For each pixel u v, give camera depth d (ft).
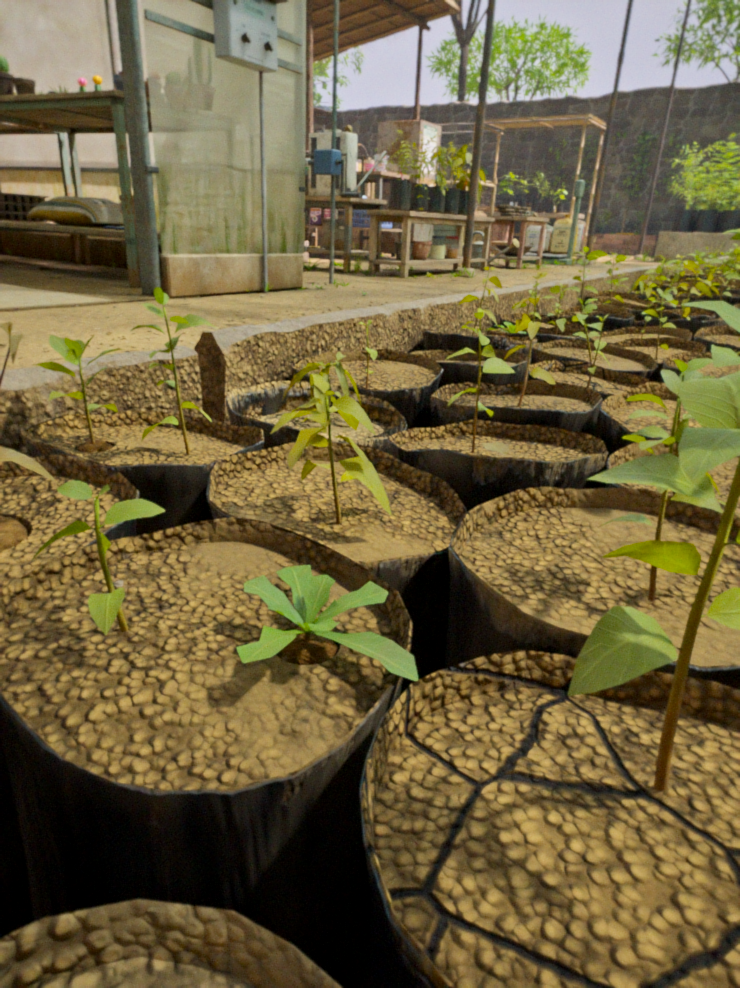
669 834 0.488
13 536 0.906
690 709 0.637
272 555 0.859
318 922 0.640
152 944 0.405
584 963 0.395
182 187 9.098
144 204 8.764
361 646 0.663
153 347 5.880
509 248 19.226
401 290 12.183
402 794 0.523
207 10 8.832
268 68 9.491
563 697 0.662
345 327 2.170
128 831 0.539
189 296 9.511
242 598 0.769
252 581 0.714
